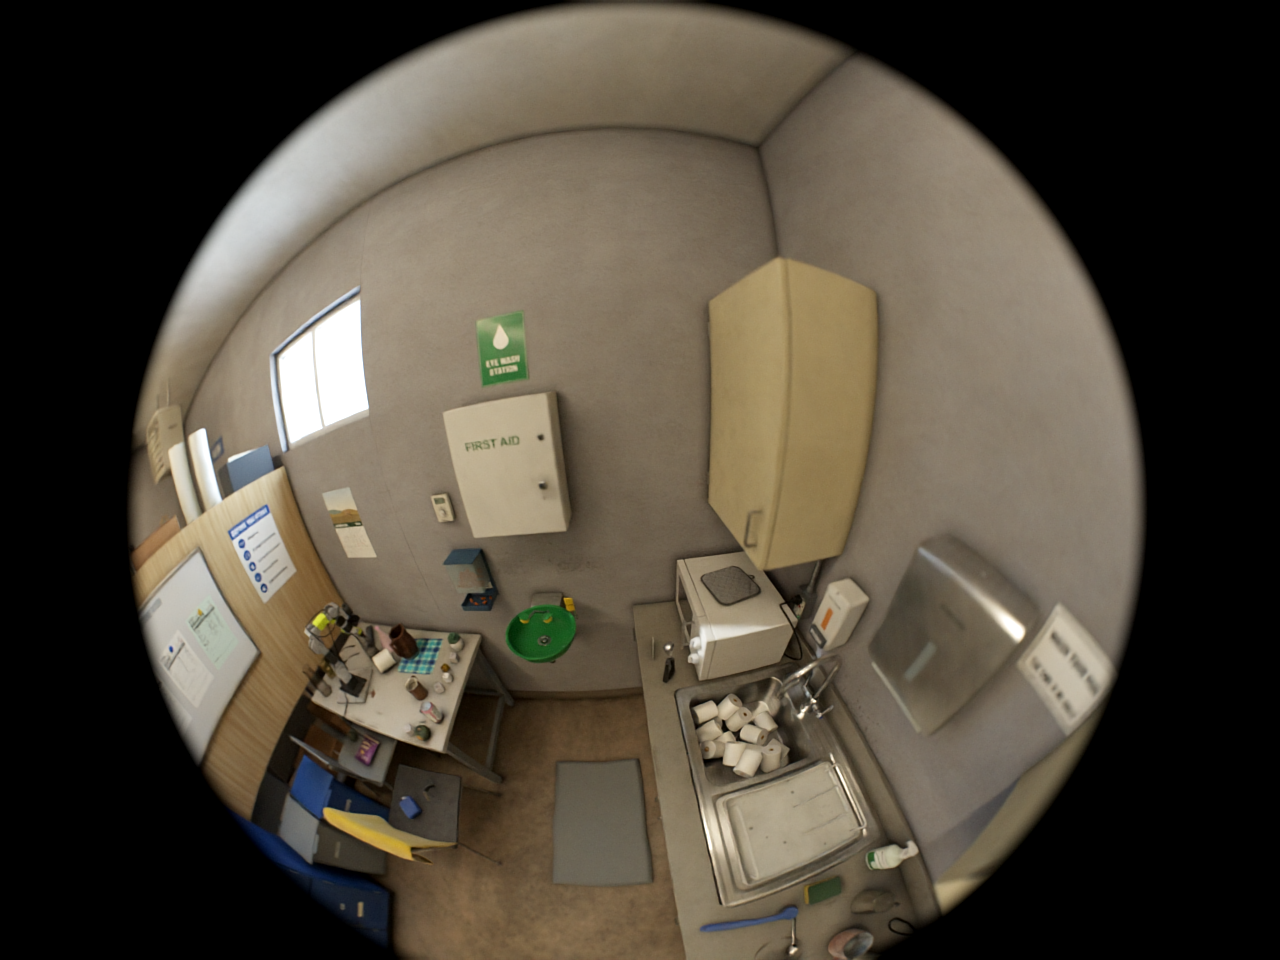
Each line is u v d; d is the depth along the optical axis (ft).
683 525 3.868
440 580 3.892
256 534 1.849
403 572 3.769
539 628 3.756
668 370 3.002
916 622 1.145
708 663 2.843
